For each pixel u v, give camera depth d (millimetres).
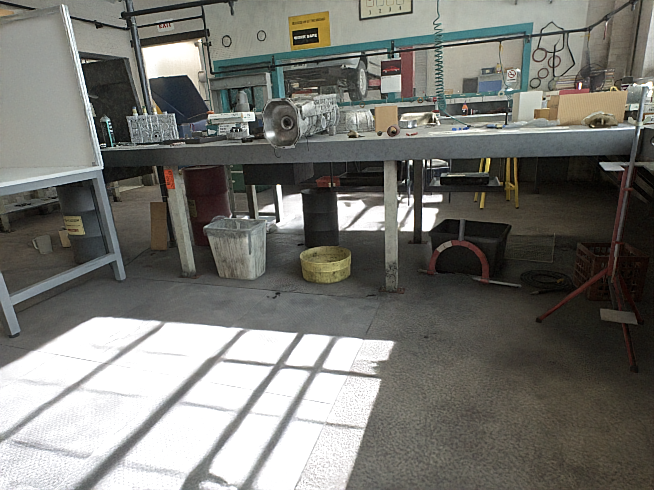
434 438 1368
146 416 1559
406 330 2043
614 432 1345
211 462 1330
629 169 1620
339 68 8047
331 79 8191
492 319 2094
